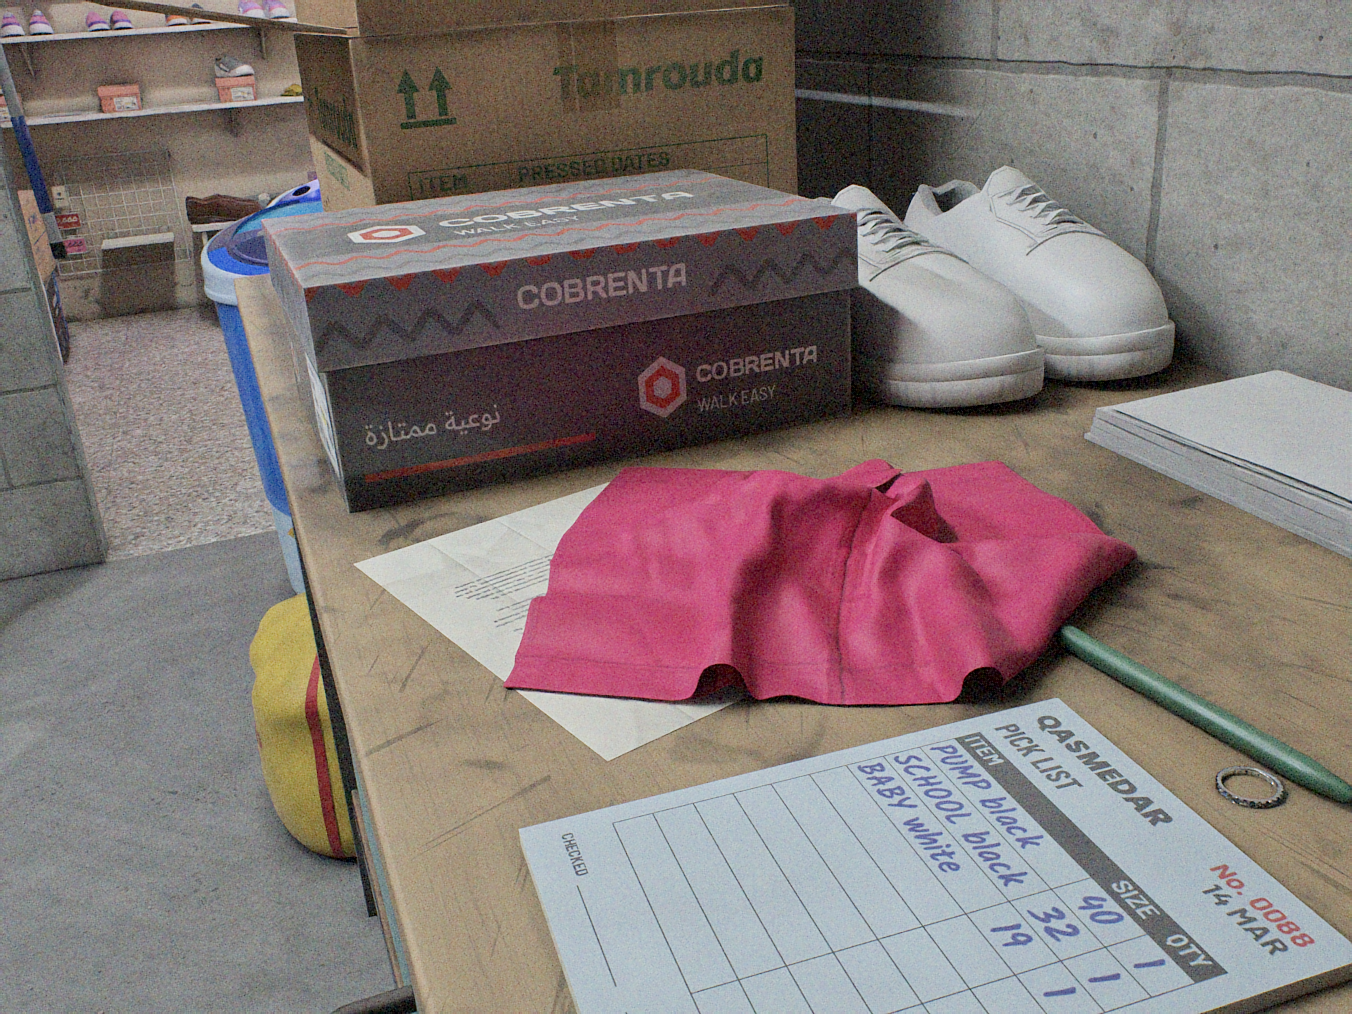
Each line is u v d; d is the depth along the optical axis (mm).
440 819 439
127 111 4768
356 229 814
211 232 5238
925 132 1148
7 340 2604
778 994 345
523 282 699
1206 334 866
